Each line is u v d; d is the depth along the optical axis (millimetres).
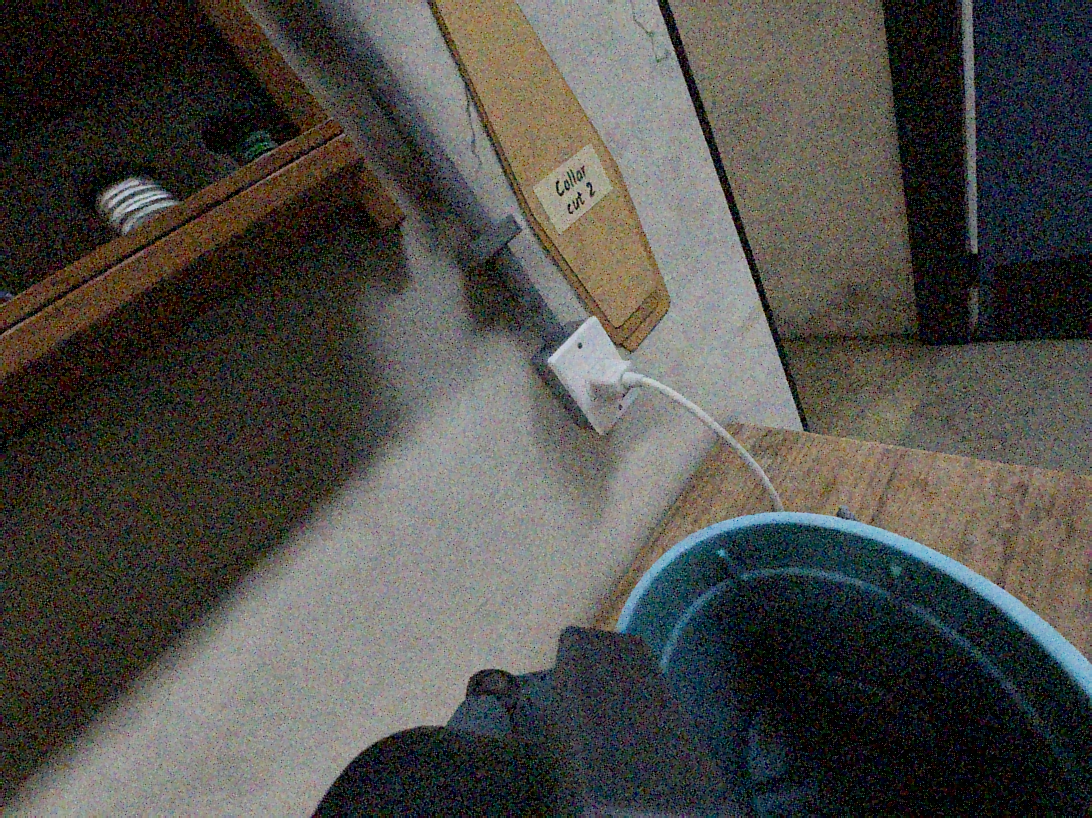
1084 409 839
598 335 285
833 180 1098
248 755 229
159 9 147
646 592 200
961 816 180
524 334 295
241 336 202
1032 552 232
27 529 169
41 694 177
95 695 188
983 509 261
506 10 251
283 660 233
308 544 232
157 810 207
